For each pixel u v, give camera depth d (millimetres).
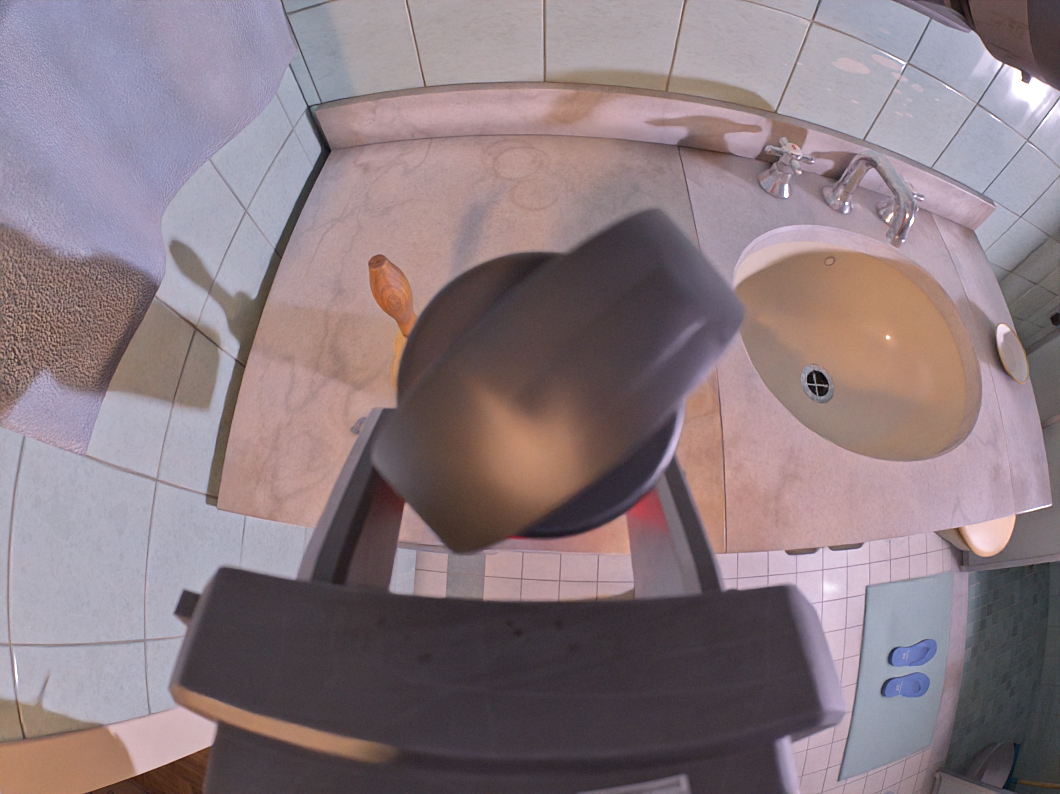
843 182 448
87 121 130
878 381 562
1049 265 492
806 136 446
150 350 283
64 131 108
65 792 83
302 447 379
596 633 53
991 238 511
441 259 445
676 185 482
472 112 479
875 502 352
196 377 350
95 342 167
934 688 899
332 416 389
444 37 387
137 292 190
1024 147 304
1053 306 603
